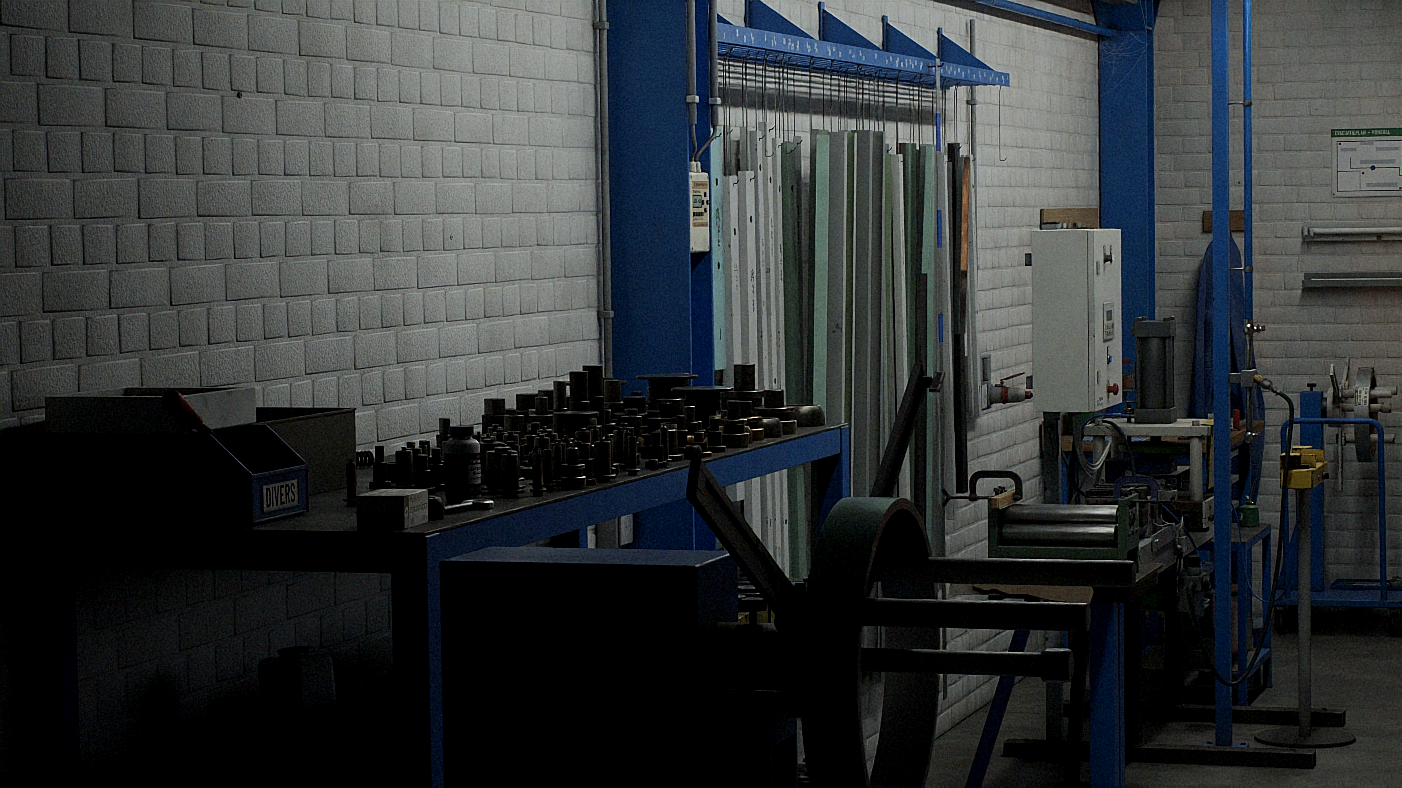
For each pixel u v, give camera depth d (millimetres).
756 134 8501
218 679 5712
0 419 4991
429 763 4849
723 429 6490
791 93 9230
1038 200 12585
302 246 6045
